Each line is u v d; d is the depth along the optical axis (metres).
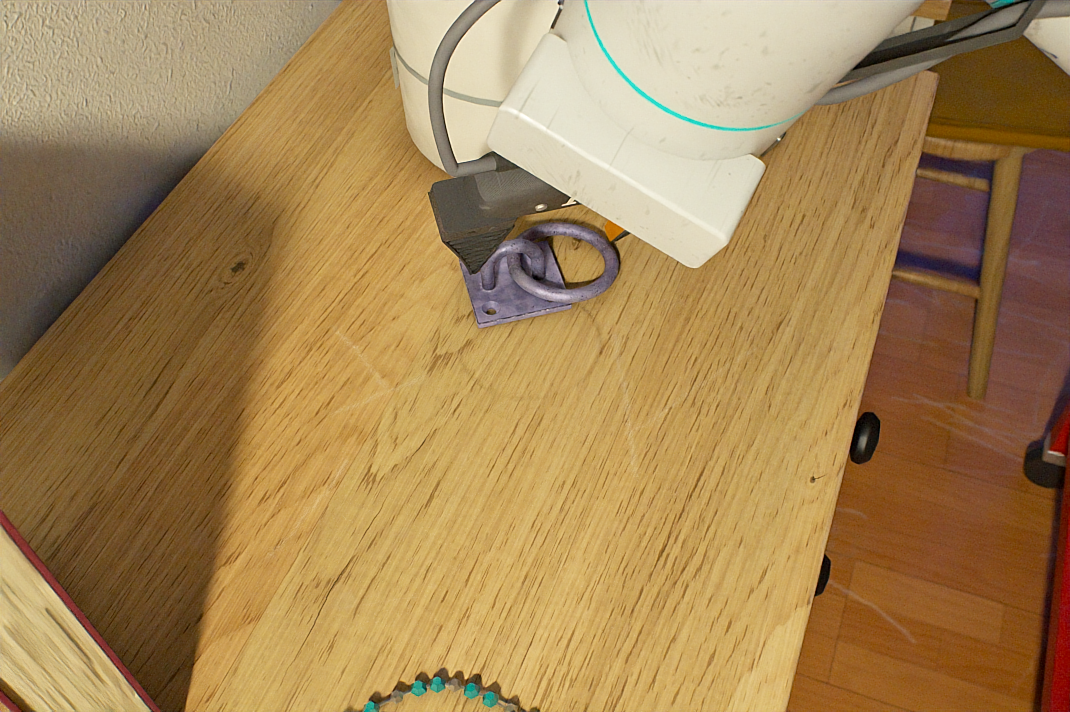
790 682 0.463
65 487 0.544
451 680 0.462
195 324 0.613
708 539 0.510
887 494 1.542
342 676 0.472
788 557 0.502
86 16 0.608
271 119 0.736
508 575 0.501
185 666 0.478
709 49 0.314
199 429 0.564
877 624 1.413
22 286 0.615
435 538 0.516
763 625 0.480
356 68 0.771
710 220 0.376
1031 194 1.941
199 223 0.669
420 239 0.652
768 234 0.643
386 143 0.714
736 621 0.482
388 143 0.714
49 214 0.620
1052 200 1.929
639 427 0.554
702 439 0.547
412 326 0.606
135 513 0.532
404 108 0.688
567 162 0.382
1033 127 1.319
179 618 0.494
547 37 0.380
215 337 0.606
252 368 0.590
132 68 0.655
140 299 0.628
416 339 0.599
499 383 0.577
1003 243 1.471
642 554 0.506
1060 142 1.316
